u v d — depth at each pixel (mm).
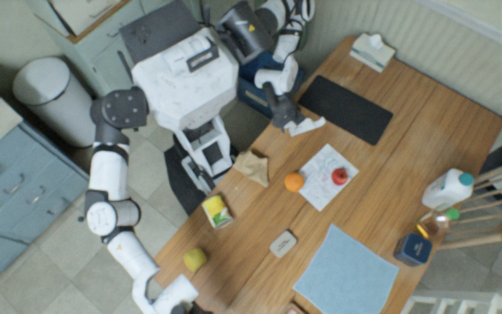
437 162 1398
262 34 980
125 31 931
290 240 1260
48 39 1952
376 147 1433
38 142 1567
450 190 1151
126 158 893
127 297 1903
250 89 2188
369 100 1529
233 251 1270
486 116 1483
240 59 1006
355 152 1425
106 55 1917
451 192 1157
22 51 1866
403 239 1210
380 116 1488
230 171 1403
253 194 1360
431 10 1361
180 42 938
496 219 2037
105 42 1857
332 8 1681
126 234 857
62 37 1757
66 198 1946
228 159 1432
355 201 1338
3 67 1829
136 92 887
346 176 1326
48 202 1838
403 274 1222
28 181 1647
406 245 1162
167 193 2153
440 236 1274
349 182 1372
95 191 851
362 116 1490
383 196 1344
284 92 1206
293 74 1173
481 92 1489
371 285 1209
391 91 1547
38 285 1938
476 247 1972
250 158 1353
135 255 837
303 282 1218
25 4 1733
